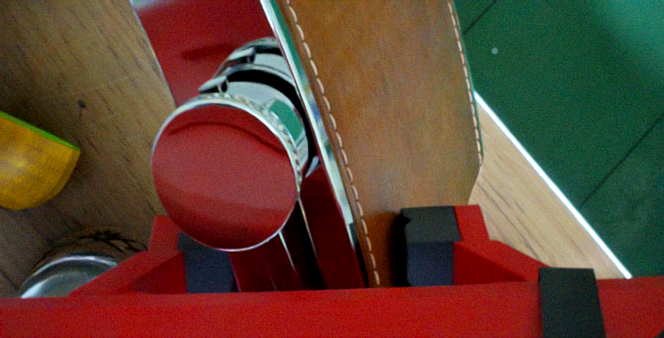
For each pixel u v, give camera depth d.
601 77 0.887
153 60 0.581
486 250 0.223
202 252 0.227
